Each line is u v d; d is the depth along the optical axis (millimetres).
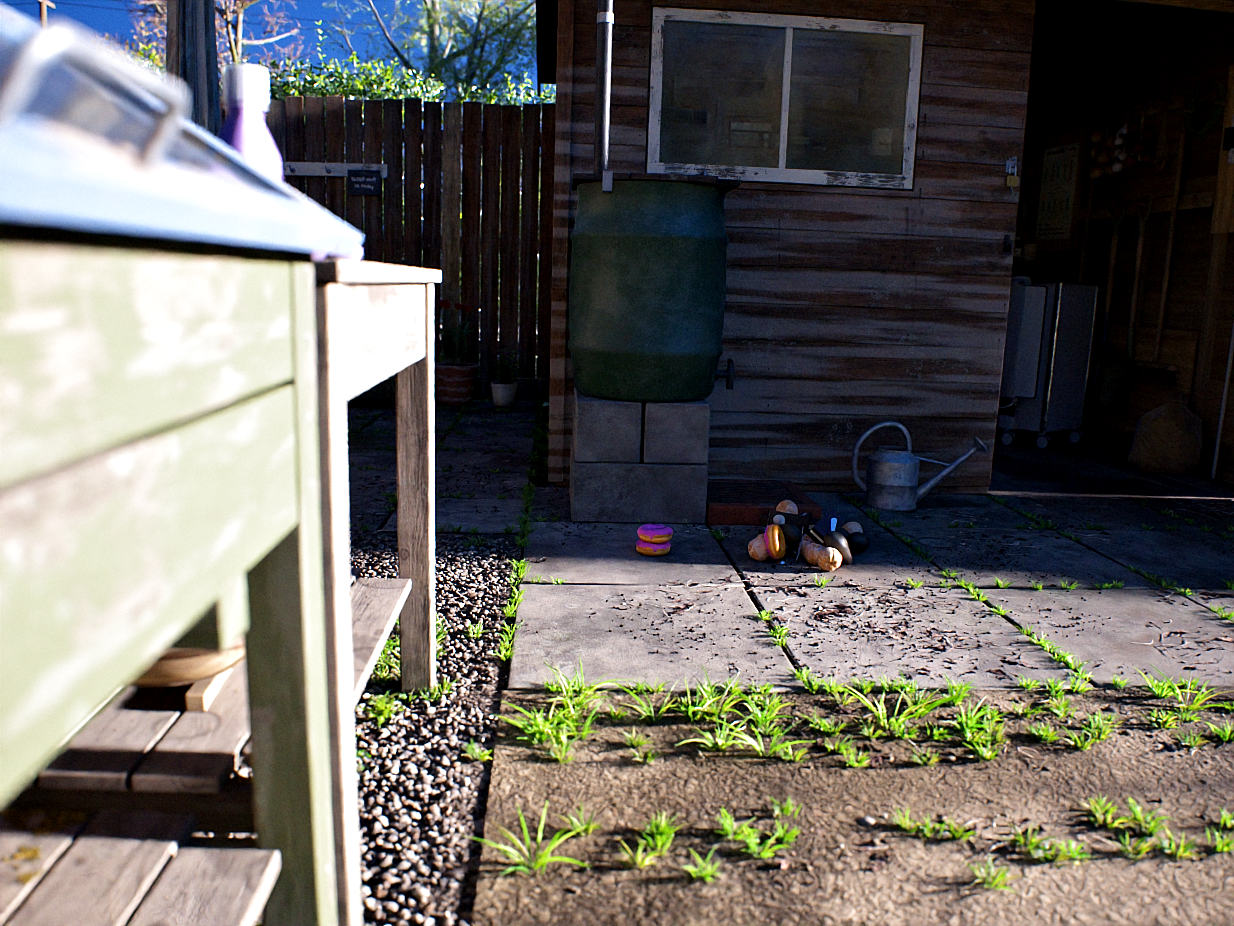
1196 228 4410
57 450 409
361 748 1534
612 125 3337
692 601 2320
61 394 411
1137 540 3043
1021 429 5341
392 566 2537
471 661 1927
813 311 3513
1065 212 5514
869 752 1546
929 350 3568
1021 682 1866
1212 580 2613
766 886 1214
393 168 5753
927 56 3351
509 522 3024
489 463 3988
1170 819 1380
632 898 1187
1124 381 4846
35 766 391
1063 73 5522
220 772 1005
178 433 547
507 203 5835
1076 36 5284
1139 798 1444
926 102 3383
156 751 1041
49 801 995
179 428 554
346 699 1003
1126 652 2057
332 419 922
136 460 490
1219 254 4202
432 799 1406
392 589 1630
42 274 392
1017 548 2904
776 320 3510
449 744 1559
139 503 495
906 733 1640
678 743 1608
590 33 3271
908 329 3546
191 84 3717
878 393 3588
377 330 1182
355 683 1245
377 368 1189
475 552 2665
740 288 3478
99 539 450
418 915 1124
